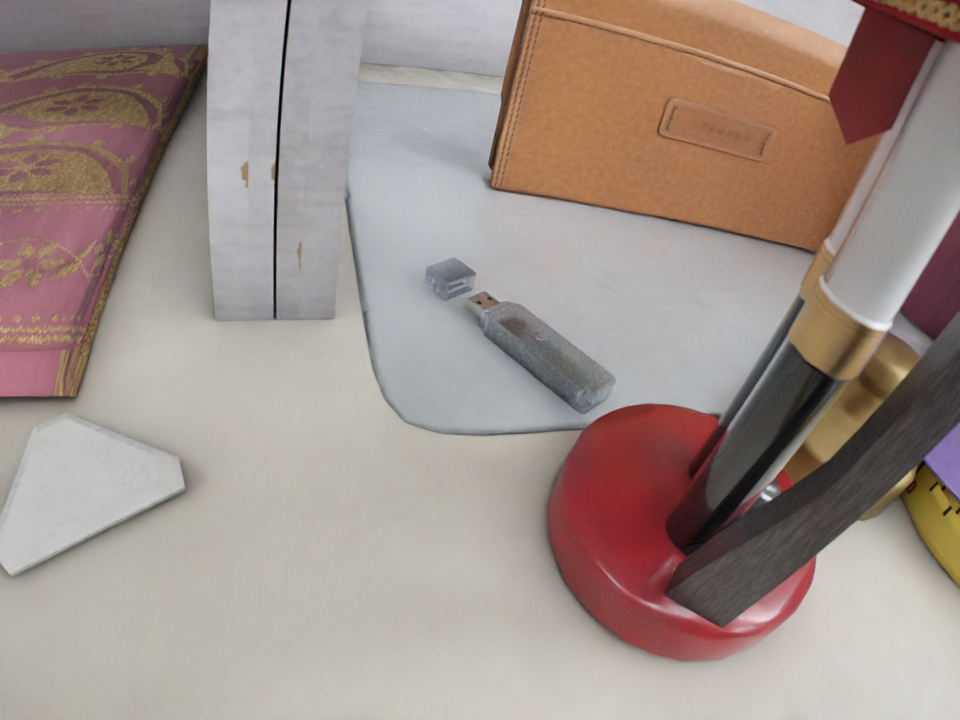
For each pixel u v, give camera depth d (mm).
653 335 217
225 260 163
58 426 126
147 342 163
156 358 159
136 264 188
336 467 147
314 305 182
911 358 158
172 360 160
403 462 152
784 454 105
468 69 426
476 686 112
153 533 120
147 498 122
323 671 108
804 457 166
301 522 133
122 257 189
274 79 133
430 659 115
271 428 151
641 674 120
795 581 127
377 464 150
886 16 70
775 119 259
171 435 141
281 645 110
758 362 124
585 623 128
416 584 128
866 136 81
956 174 67
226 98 133
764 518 100
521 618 126
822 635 134
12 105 246
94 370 150
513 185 277
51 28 312
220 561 120
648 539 129
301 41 129
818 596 143
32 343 138
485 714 108
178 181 233
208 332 171
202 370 160
